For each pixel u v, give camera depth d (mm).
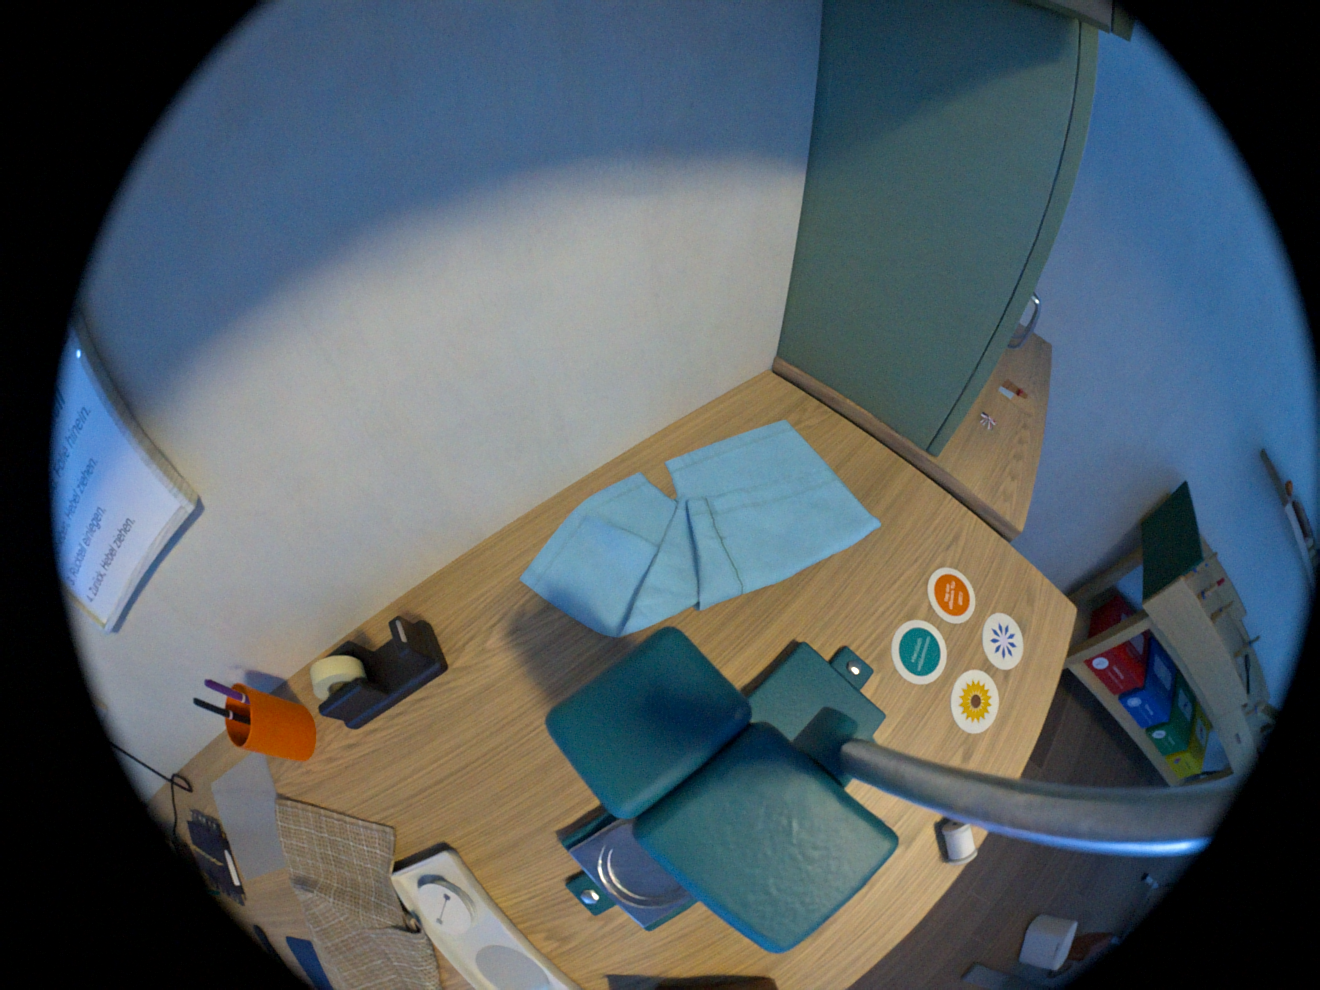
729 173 294
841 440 484
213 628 137
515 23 99
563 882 170
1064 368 764
